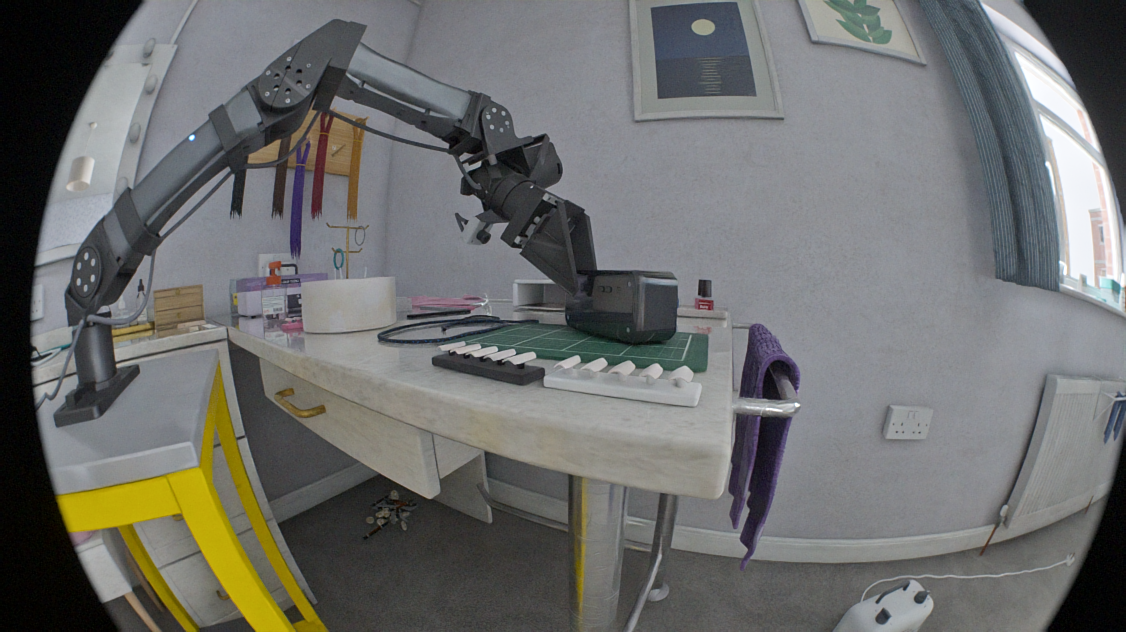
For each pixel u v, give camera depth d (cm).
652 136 84.8
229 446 31.2
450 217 114.7
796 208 73.5
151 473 7.2
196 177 15.4
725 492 90.2
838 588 65.4
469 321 49.3
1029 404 42.3
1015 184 29.5
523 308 70.7
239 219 71.2
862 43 52.3
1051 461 28.8
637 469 15.1
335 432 33.9
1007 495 45.1
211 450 15.0
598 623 26.4
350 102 99.5
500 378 22.1
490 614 70.1
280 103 18.6
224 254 68.2
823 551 77.5
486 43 100.0
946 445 60.2
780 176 73.7
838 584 66.9
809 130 68.0
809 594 67.0
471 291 114.8
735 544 89.0
